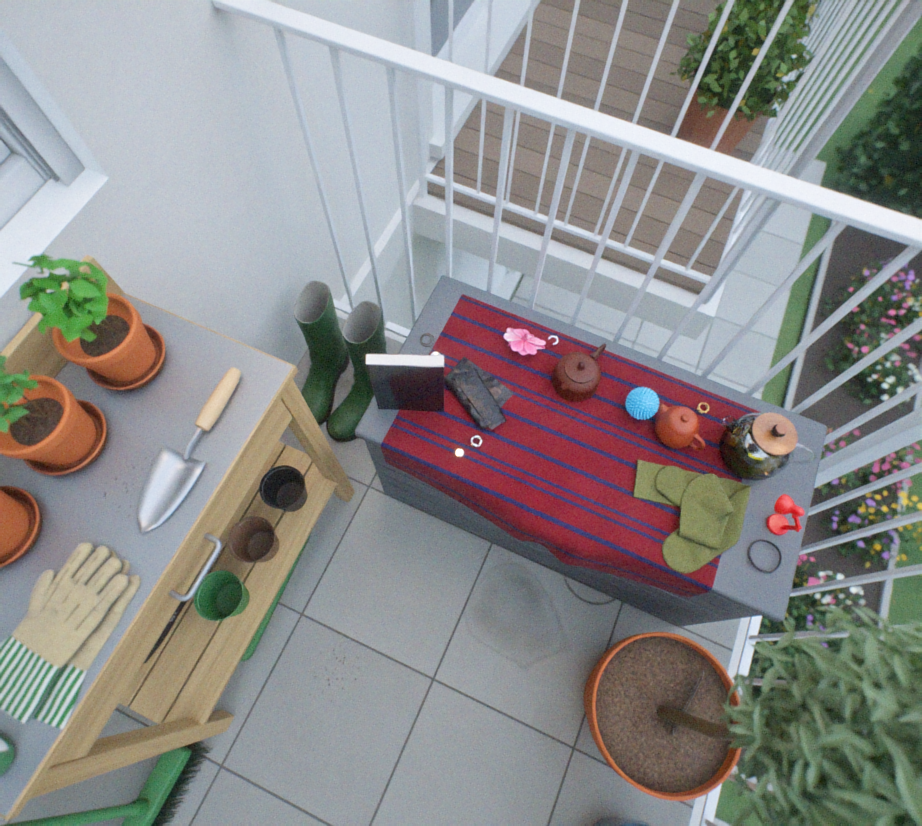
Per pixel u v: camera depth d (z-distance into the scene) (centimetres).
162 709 132.5
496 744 150.4
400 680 155.5
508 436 124.8
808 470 123.5
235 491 100.5
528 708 153.7
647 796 146.8
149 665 135.8
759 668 74.8
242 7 99.5
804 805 58.9
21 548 87.3
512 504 119.6
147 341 95.1
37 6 76.3
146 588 86.3
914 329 99.6
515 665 157.5
